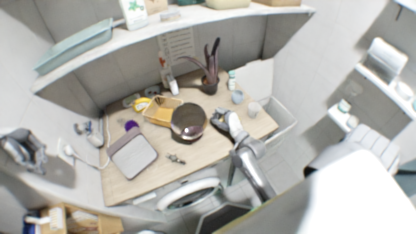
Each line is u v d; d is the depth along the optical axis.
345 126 0.618
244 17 0.900
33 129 0.297
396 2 0.224
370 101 0.536
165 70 0.841
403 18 0.247
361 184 0.099
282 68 1.075
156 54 0.842
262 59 1.244
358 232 0.074
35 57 0.353
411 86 0.315
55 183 0.315
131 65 0.813
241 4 0.497
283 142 1.421
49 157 0.332
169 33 0.784
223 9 0.496
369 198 0.089
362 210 0.085
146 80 0.931
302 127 1.108
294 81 1.017
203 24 0.832
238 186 1.374
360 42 0.479
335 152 0.172
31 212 0.273
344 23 0.510
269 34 1.034
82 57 0.359
